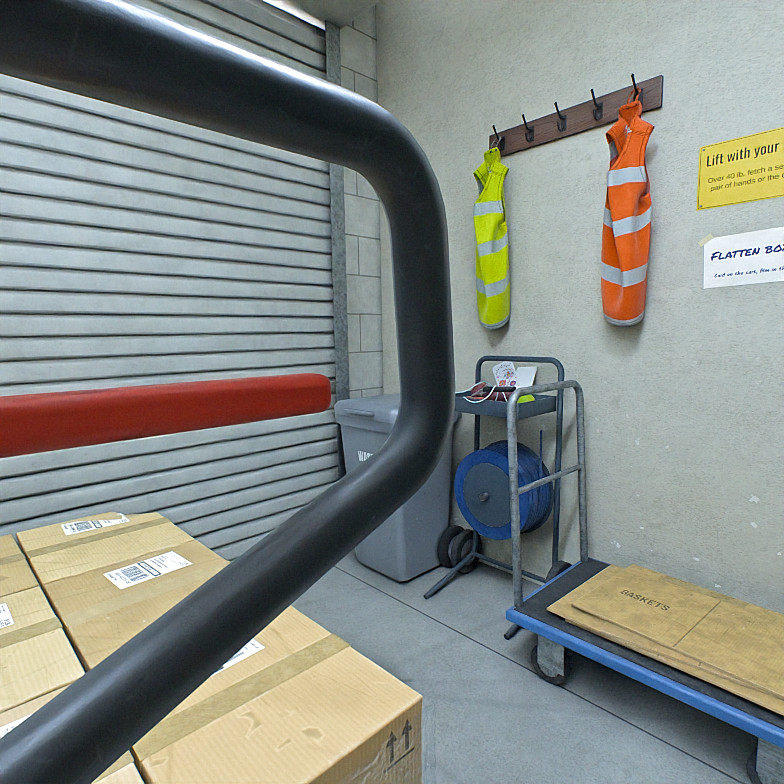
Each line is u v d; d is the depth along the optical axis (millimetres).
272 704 705
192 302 2018
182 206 1964
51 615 940
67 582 1066
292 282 2332
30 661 807
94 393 147
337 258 2452
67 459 1760
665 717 1461
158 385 163
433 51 2390
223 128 173
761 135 1525
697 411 1720
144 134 1853
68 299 1727
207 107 161
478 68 2220
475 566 2420
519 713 1485
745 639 1383
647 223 1673
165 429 160
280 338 2304
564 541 2129
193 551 1210
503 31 2116
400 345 244
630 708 1498
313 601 2127
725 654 1321
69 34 131
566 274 2014
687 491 1766
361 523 211
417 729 714
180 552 1205
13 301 1624
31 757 140
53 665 796
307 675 763
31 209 1639
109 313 1822
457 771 1293
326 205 2439
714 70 1596
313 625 894
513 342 2219
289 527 201
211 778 588
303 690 731
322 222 2431
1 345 1611
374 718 676
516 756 1336
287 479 2401
